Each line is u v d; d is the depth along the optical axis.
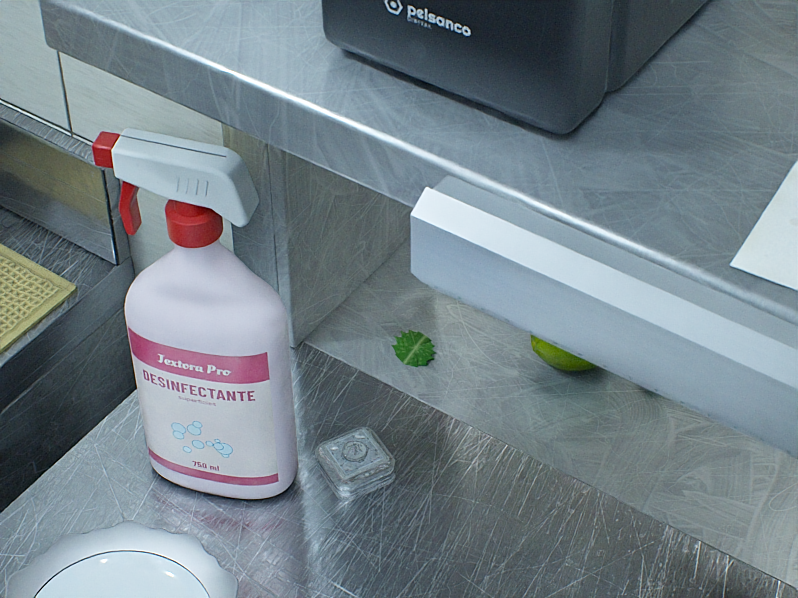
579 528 1.095
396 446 1.151
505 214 0.704
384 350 1.220
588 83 0.716
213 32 0.802
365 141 0.747
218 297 1.001
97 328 1.304
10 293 1.271
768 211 0.695
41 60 1.227
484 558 1.078
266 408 1.054
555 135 0.738
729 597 1.051
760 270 0.668
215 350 1.018
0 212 1.348
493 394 1.186
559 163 0.723
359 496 1.118
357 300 1.260
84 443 1.156
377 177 0.756
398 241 1.297
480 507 1.110
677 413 1.170
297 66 0.779
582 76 0.707
